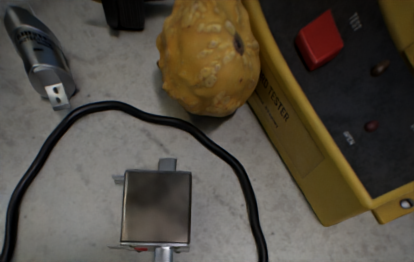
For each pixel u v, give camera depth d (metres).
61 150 0.202
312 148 0.163
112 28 0.220
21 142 0.203
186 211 0.163
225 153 0.196
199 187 0.198
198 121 0.207
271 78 0.169
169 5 0.224
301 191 0.198
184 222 0.162
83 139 0.204
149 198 0.164
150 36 0.220
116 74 0.214
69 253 0.189
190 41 0.144
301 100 0.156
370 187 0.146
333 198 0.167
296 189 0.198
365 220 0.195
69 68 0.214
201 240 0.191
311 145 0.163
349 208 0.158
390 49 0.159
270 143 0.205
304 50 0.155
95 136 0.204
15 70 0.213
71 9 0.222
